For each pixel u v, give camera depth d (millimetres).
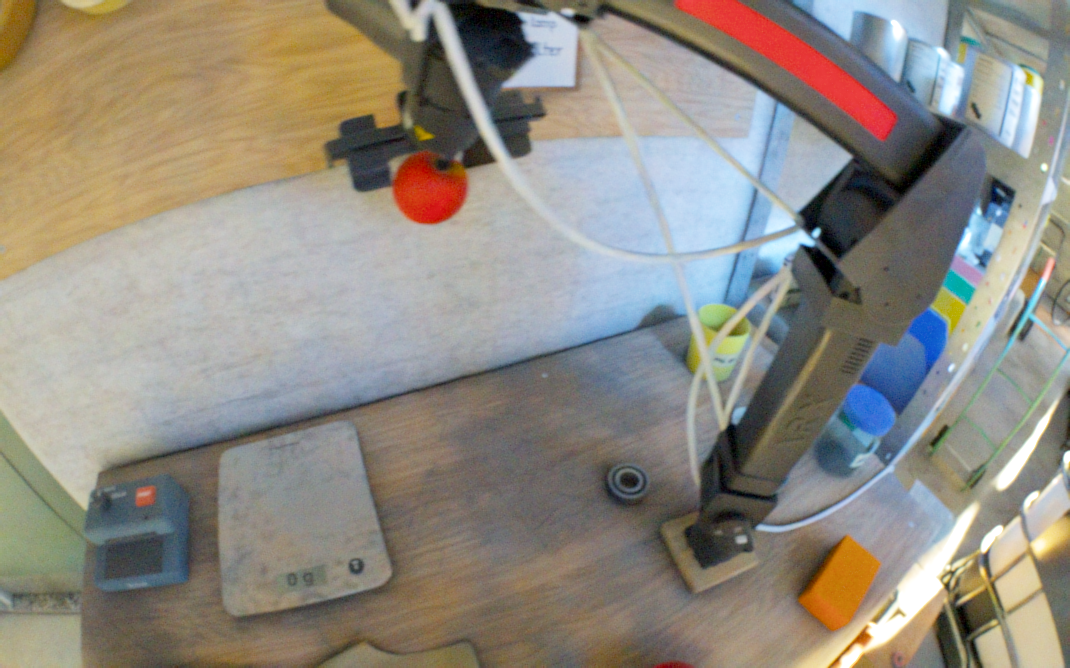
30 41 153
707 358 327
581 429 595
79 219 288
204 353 465
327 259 478
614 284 698
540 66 407
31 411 353
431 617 388
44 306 314
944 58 410
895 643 745
